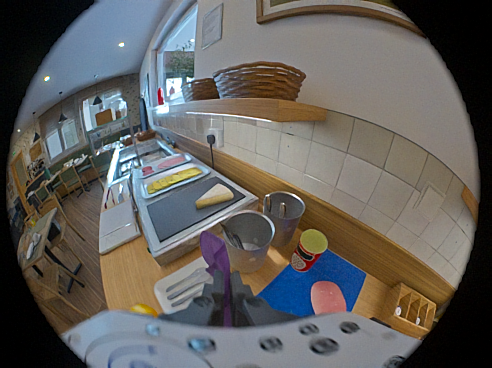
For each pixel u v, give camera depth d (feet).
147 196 1.568
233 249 0.957
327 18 0.445
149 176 2.071
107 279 0.843
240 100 0.685
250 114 0.678
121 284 0.863
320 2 0.331
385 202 0.782
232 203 1.575
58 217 4.055
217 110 0.861
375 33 0.262
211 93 1.226
